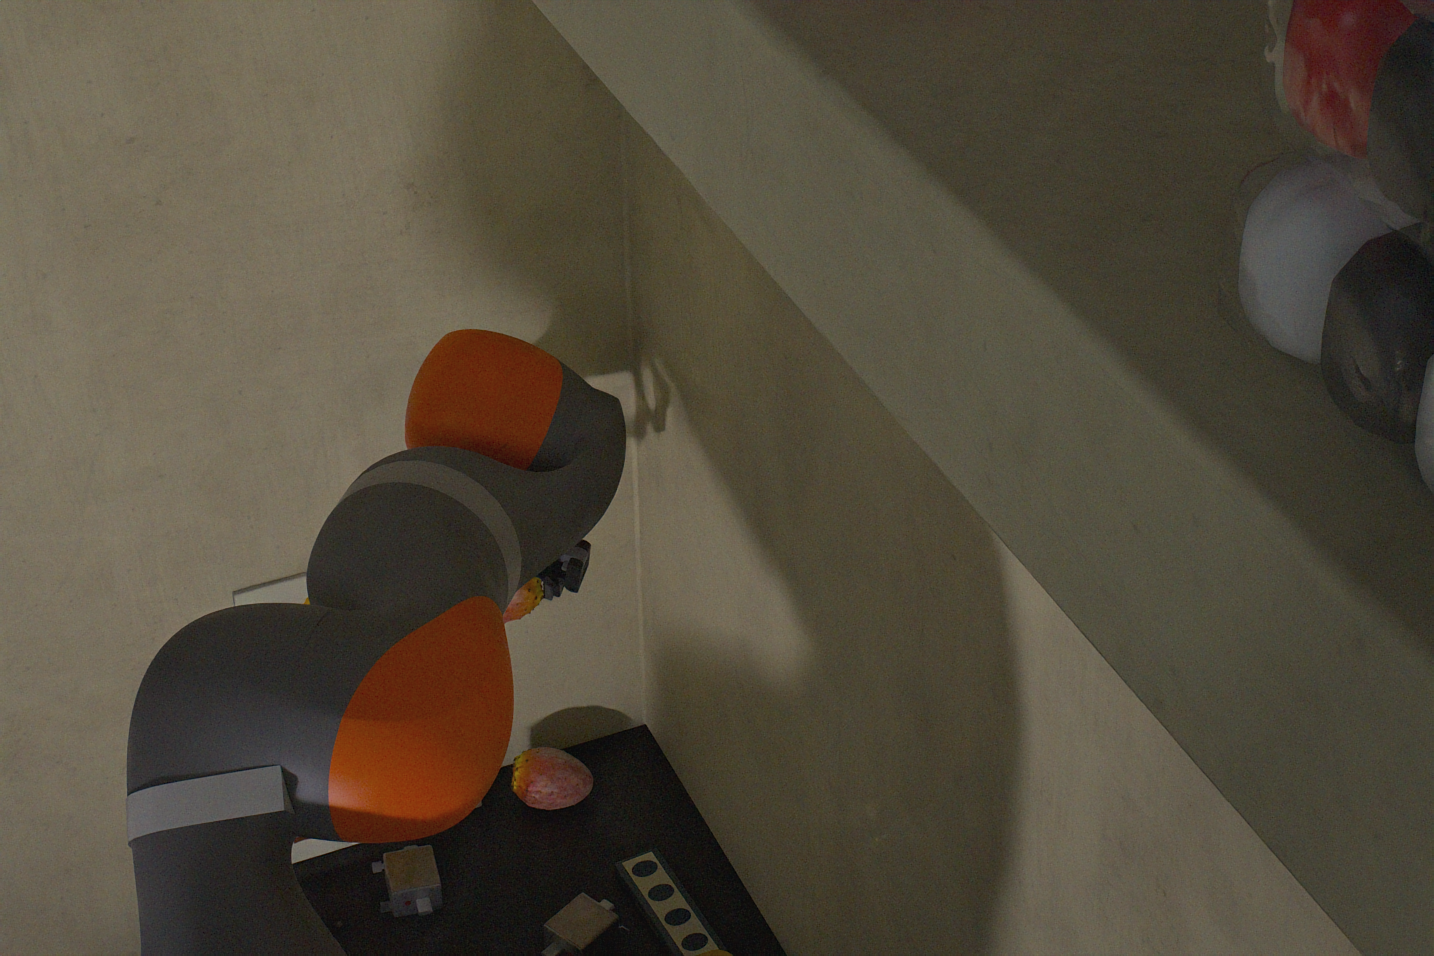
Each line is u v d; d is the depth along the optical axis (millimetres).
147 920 1524
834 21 790
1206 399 610
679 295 2177
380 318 2218
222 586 2276
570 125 2205
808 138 774
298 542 2286
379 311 2214
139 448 2186
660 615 2408
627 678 2494
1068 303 649
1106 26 779
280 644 1558
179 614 2272
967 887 1847
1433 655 529
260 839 1540
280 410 2221
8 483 2154
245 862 1524
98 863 2356
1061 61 761
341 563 1707
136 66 2036
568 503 1840
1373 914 563
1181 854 1531
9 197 2044
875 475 1855
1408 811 542
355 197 2158
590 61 953
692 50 851
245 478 2237
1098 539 649
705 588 2268
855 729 1993
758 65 799
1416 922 548
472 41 2136
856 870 2054
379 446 2274
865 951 2071
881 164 728
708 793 2379
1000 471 695
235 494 2240
